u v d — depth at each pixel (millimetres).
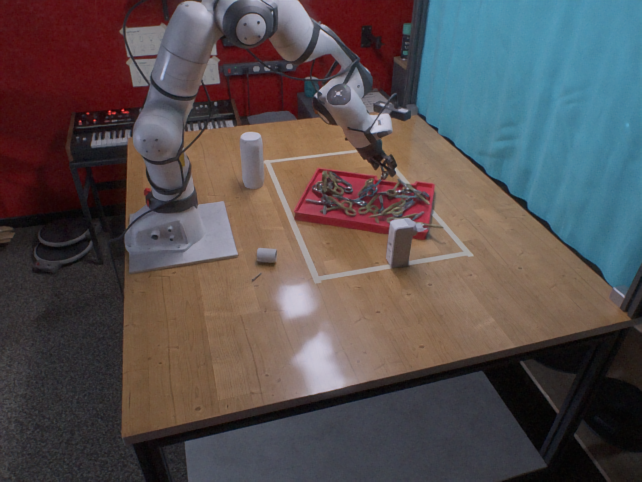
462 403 1794
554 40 1398
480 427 1717
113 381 2142
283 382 1064
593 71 1297
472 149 1887
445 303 1263
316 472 1583
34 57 2552
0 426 1961
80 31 2538
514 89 1597
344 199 1584
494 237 1491
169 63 1145
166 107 1234
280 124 2128
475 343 1157
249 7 1079
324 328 1190
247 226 1523
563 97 1401
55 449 1888
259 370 1089
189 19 1100
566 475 1827
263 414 1051
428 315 1228
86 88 2699
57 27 2502
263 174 1694
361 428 1710
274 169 1811
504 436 1690
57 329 2378
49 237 2789
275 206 1614
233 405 1017
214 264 1377
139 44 2641
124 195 3102
